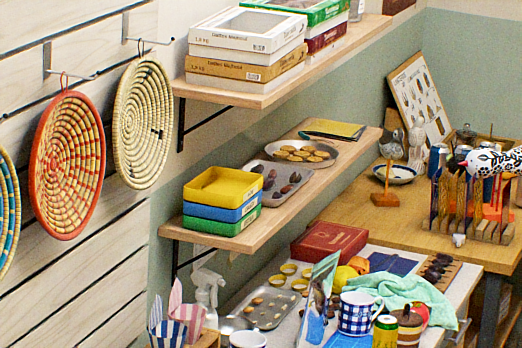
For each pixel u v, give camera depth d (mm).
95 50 2445
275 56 2797
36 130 2289
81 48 2392
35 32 2224
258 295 3459
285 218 3030
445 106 5044
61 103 2282
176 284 2779
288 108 3628
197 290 2974
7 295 2297
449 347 3793
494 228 3949
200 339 2798
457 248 3863
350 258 3717
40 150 2252
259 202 2994
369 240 3906
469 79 4980
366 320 3247
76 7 2345
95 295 2632
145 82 2612
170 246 3009
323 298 3145
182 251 3084
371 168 4512
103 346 2710
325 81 3907
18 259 2308
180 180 2996
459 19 4928
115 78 2546
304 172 3279
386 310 3326
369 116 4454
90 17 2403
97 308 2651
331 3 3126
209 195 2864
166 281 3023
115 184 2630
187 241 2899
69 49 2349
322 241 3720
